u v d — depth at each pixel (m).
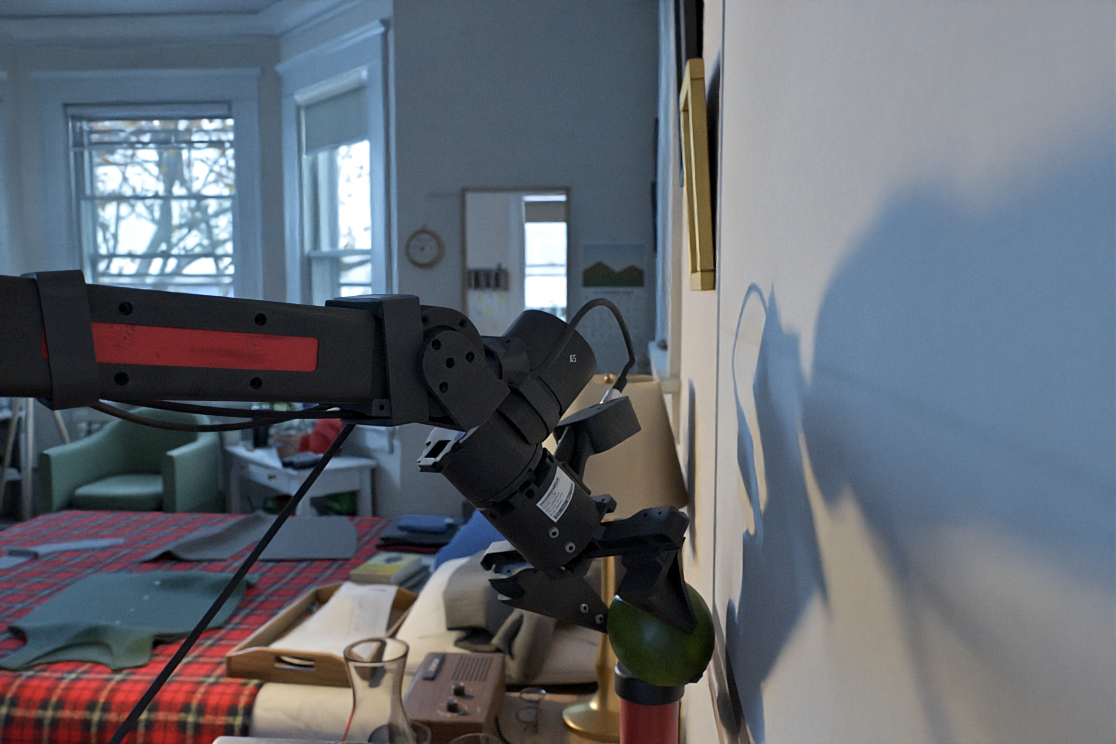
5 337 0.362
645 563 0.542
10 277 0.366
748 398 0.513
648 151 3.774
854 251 0.265
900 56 0.220
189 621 2.002
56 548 2.582
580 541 0.560
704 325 1.071
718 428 0.698
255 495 4.899
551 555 0.560
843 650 0.275
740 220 0.561
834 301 0.291
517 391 0.535
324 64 4.263
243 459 4.378
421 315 0.487
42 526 2.840
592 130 3.786
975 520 0.169
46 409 4.954
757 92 0.486
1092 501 0.126
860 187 0.259
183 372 0.409
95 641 1.878
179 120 4.748
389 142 3.896
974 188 0.171
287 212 4.670
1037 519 0.143
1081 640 0.129
